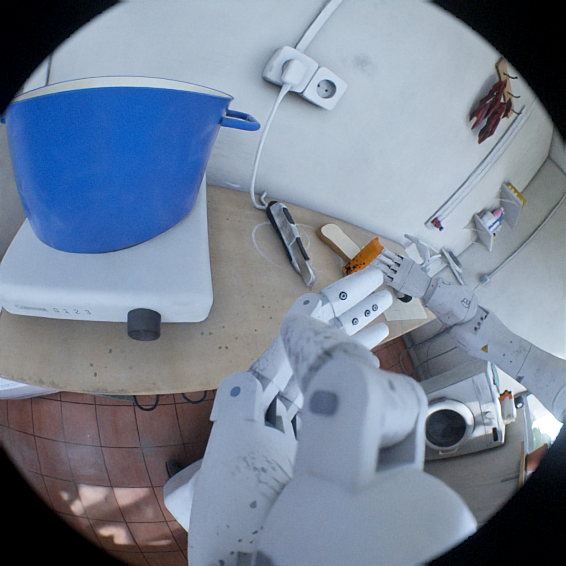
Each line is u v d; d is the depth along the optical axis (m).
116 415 0.546
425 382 1.255
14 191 0.367
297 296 0.302
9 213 0.374
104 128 0.055
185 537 0.288
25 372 0.069
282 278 0.310
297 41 0.165
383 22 0.105
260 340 0.230
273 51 0.179
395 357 1.610
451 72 0.164
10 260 0.067
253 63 0.195
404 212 0.646
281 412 0.061
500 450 0.332
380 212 0.618
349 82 0.243
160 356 0.166
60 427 0.341
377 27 0.119
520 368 0.141
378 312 0.093
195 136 0.108
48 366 0.092
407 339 1.793
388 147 0.393
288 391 0.072
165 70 0.161
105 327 0.150
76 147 0.051
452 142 0.370
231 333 0.219
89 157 0.061
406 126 0.336
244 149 0.345
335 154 0.398
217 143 0.317
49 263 0.096
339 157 0.407
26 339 0.085
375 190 0.524
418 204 0.620
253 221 0.365
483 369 0.682
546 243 0.514
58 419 0.356
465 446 0.579
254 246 0.324
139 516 0.277
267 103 0.270
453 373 1.010
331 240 0.437
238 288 0.260
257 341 0.228
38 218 0.067
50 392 0.370
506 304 0.898
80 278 0.110
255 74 0.215
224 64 0.186
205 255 0.189
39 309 0.088
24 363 0.073
